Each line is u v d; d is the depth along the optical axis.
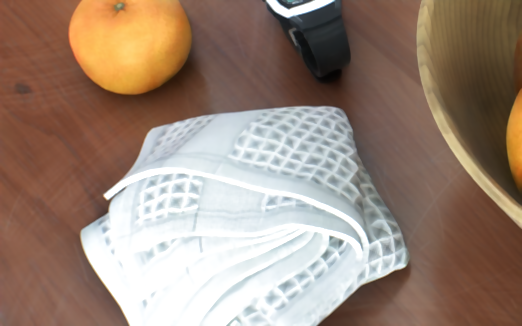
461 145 0.447
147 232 0.498
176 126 0.566
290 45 0.627
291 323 0.472
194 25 0.641
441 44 0.502
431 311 0.507
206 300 0.480
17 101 0.605
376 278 0.516
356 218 0.487
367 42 0.627
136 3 0.587
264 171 0.507
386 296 0.513
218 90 0.606
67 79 0.615
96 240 0.518
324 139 0.525
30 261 0.533
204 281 0.485
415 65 0.613
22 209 0.555
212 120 0.553
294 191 0.493
